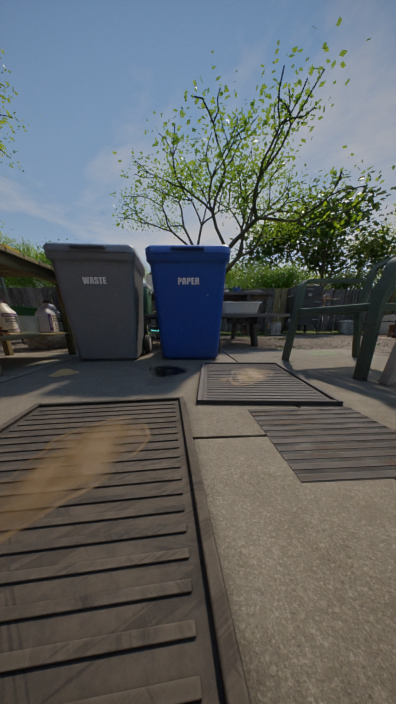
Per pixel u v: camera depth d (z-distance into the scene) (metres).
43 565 0.226
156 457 0.401
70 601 0.194
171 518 0.279
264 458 0.409
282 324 4.776
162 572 0.219
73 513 0.287
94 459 0.394
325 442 0.461
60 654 0.163
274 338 3.311
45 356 1.655
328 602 0.199
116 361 1.430
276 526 0.273
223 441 0.468
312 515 0.288
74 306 1.291
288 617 0.189
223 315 2.053
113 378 0.997
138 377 1.013
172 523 0.272
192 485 0.326
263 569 0.226
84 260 1.204
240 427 0.529
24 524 0.268
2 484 0.339
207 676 0.154
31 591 0.204
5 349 1.706
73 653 0.164
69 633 0.176
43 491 0.320
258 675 0.158
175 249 1.198
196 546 0.244
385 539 0.256
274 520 0.281
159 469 0.372
